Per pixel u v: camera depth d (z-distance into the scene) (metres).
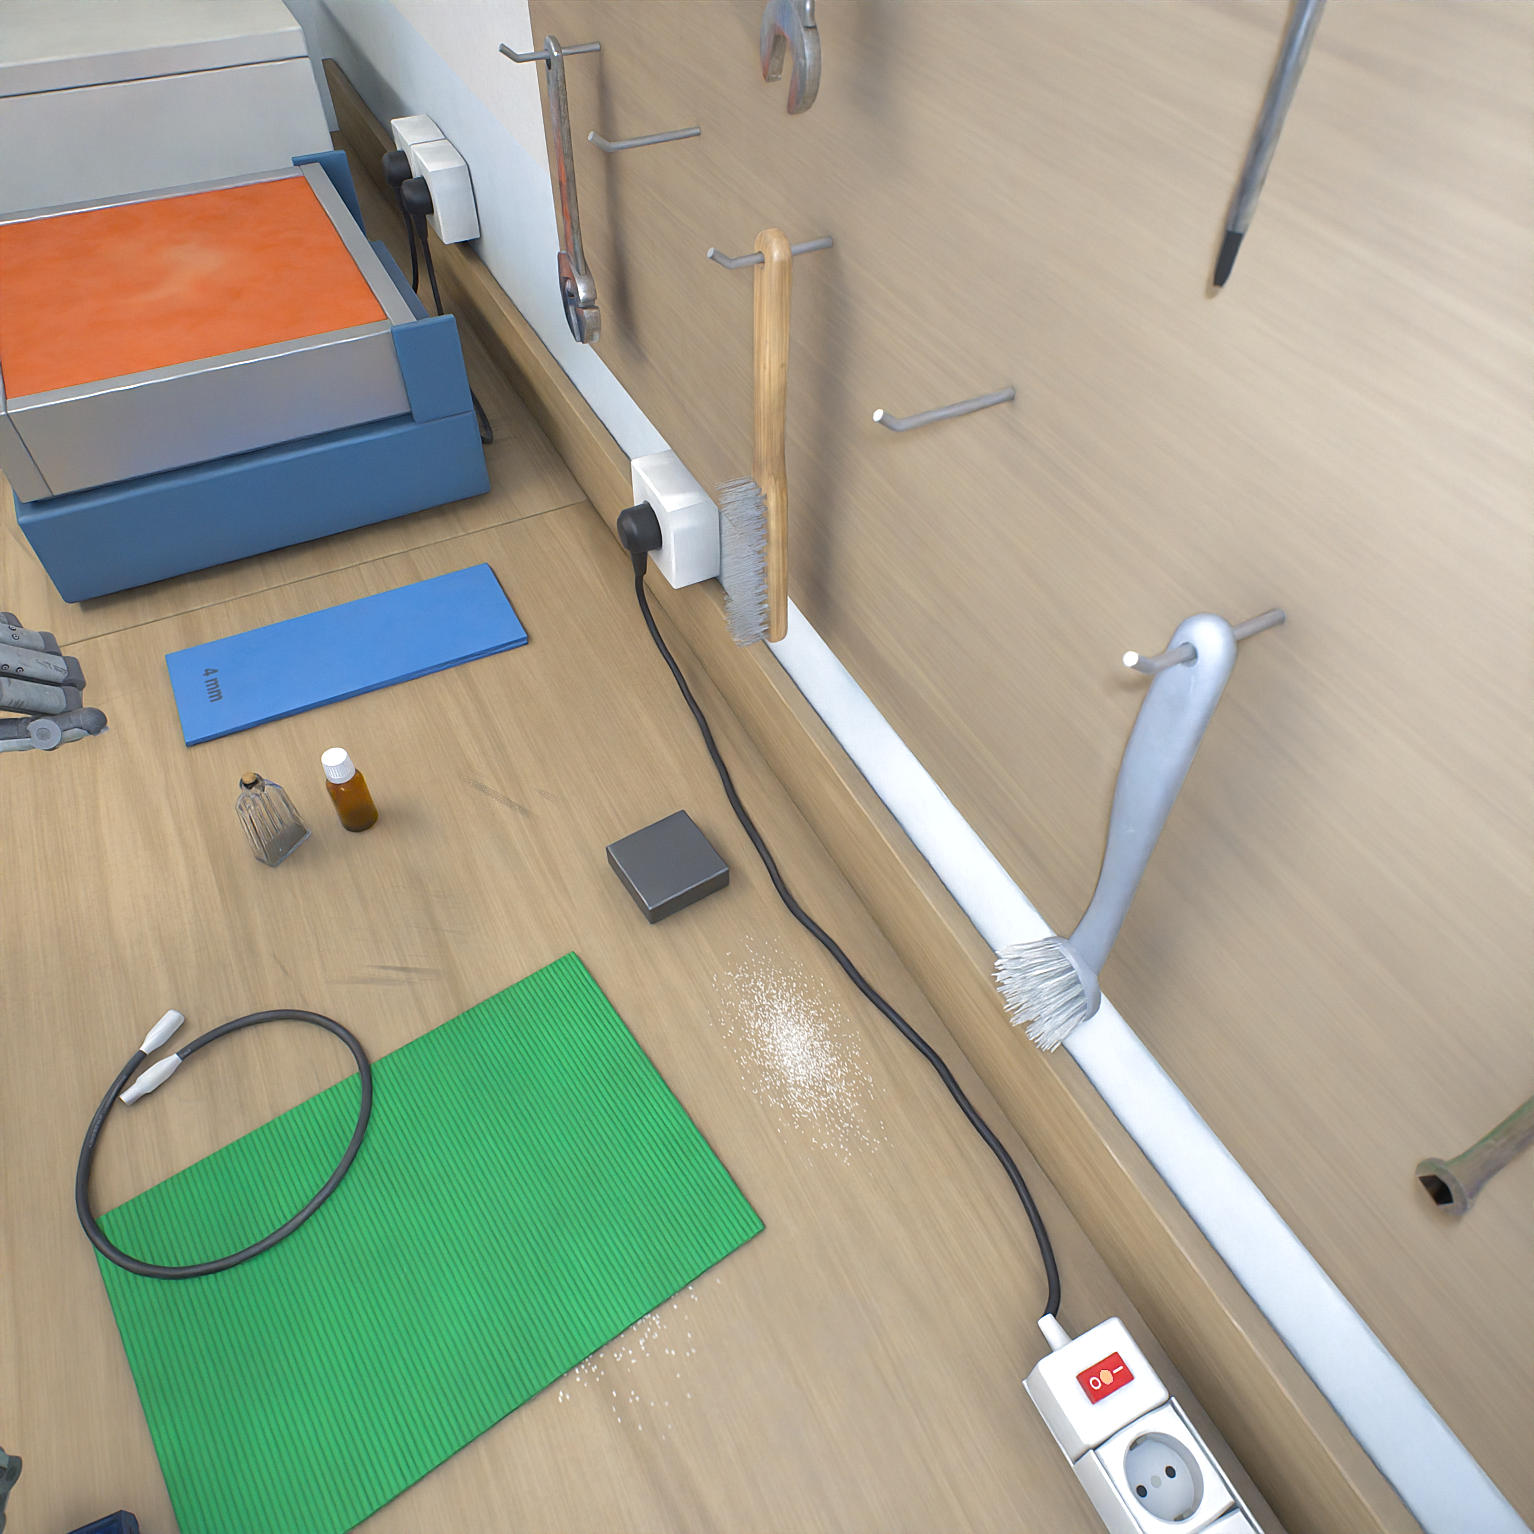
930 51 0.462
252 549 1.111
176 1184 0.720
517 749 0.971
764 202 0.632
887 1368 0.658
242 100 1.295
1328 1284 0.532
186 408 1.004
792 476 0.722
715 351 0.766
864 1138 0.747
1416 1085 0.413
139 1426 0.637
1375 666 0.366
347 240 1.154
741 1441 0.633
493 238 1.274
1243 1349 0.582
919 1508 0.614
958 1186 0.727
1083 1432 0.599
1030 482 0.498
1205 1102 0.540
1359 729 0.381
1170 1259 0.619
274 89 1.301
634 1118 0.750
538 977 0.819
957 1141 0.746
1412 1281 0.452
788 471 0.725
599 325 0.876
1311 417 0.356
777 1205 0.718
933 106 0.472
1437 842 0.368
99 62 1.216
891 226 0.529
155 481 1.034
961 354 0.513
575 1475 0.622
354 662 1.028
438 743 0.974
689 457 0.883
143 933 0.847
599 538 1.162
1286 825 0.427
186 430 1.016
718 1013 0.806
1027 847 0.610
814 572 0.741
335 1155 0.733
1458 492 0.321
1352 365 0.338
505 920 0.857
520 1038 0.788
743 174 0.644
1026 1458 0.629
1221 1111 0.530
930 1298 0.683
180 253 1.137
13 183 1.253
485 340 1.399
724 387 0.773
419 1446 0.627
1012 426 0.496
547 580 1.118
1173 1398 0.610
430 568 1.128
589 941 0.845
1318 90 0.319
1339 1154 0.465
